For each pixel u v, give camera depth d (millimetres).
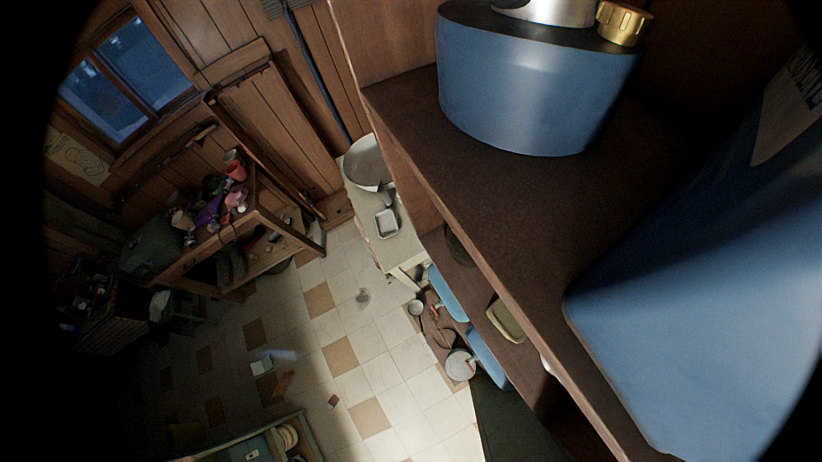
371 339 1314
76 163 404
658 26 129
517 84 101
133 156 629
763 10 52
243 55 737
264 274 1563
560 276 101
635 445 55
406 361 1239
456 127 160
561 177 132
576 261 104
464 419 1038
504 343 426
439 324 1207
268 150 1203
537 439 337
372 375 1193
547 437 326
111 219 682
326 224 1672
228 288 1247
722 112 117
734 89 99
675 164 134
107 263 761
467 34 96
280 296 1468
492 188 130
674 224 51
